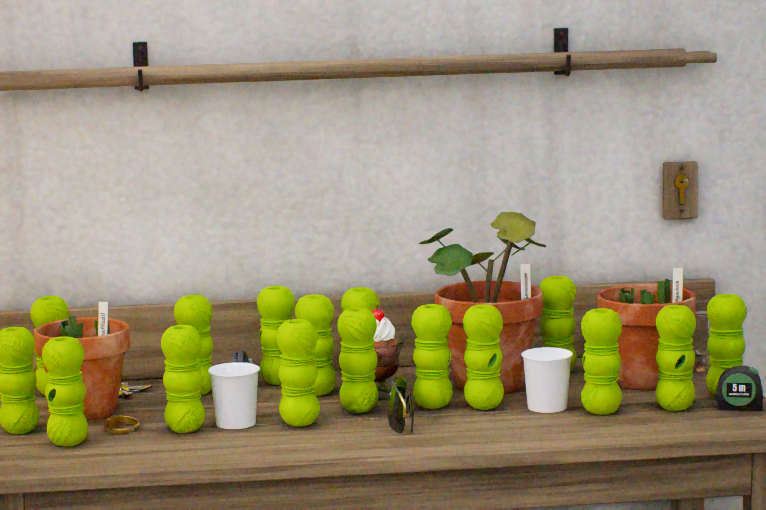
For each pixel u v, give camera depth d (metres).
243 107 3.291
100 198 3.296
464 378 3.196
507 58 3.270
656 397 3.077
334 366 3.367
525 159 3.359
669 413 3.054
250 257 3.342
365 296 3.218
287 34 3.274
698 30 3.346
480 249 3.382
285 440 2.961
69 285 3.319
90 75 3.202
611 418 3.035
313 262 3.356
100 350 3.053
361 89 3.305
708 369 3.314
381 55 3.298
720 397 3.060
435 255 3.182
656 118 3.368
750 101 3.380
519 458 2.876
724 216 3.416
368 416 3.079
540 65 3.276
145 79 3.212
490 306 3.083
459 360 3.190
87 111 3.265
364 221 3.351
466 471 2.901
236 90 3.284
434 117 3.328
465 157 3.347
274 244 3.342
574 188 3.378
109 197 3.297
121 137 3.279
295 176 3.323
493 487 2.910
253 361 3.350
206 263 3.336
